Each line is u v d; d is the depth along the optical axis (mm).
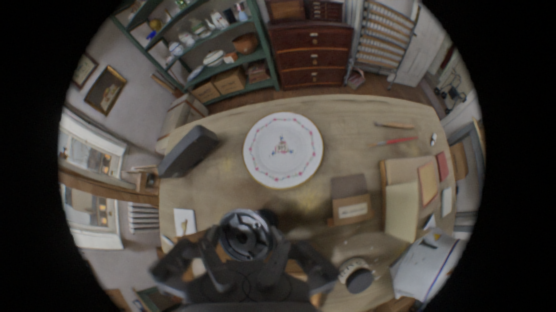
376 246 139
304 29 576
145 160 941
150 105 965
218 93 1336
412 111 186
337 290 125
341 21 480
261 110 296
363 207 166
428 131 151
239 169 261
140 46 329
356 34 516
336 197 191
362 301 84
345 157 215
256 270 61
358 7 260
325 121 247
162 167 217
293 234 196
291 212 210
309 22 540
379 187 177
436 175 100
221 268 51
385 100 222
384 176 169
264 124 263
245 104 1370
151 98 958
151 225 747
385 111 214
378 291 80
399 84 948
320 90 1192
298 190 219
